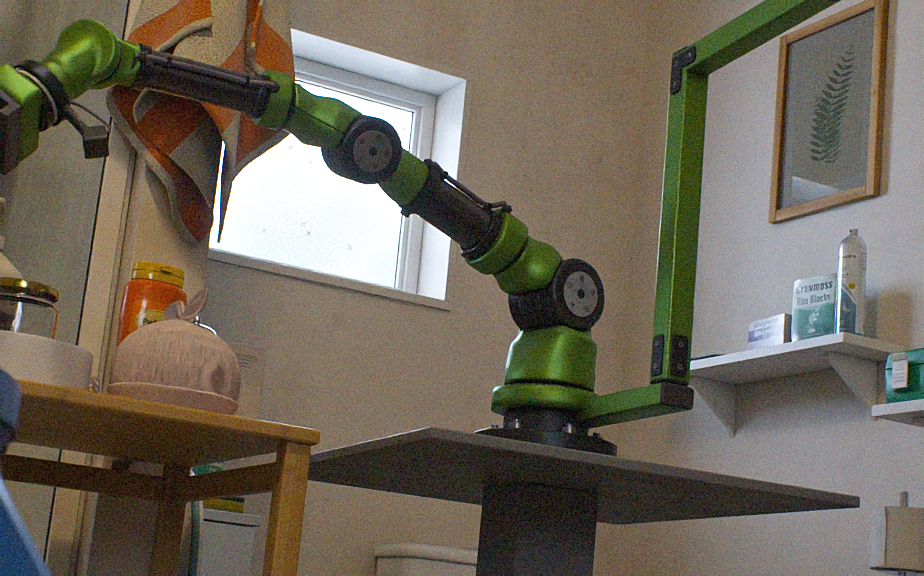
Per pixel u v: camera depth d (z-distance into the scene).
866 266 2.770
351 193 3.453
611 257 3.576
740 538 3.066
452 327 3.349
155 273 1.882
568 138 3.568
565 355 1.787
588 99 3.612
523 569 1.723
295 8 3.282
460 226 1.759
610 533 3.463
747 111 3.311
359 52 3.350
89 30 1.558
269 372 3.132
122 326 1.864
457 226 1.758
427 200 1.730
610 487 1.717
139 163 2.043
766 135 3.236
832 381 2.916
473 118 3.453
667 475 1.580
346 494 3.172
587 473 1.617
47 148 2.541
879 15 2.966
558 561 1.743
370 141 1.681
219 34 1.952
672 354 1.631
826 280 2.847
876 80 2.939
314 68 3.424
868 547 2.752
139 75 1.580
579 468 1.584
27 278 2.487
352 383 3.216
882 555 2.546
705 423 3.235
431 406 3.296
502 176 3.467
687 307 1.651
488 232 1.768
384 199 3.491
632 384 3.499
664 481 1.619
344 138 1.671
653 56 3.680
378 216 3.477
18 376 1.520
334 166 1.706
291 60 2.096
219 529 2.740
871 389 2.799
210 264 3.106
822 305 2.842
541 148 3.528
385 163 1.693
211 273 3.104
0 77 1.476
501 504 1.777
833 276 2.837
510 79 3.516
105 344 2.003
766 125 3.243
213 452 1.752
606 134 3.622
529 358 1.797
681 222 1.665
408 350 3.289
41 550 2.081
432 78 3.457
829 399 2.914
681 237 1.662
